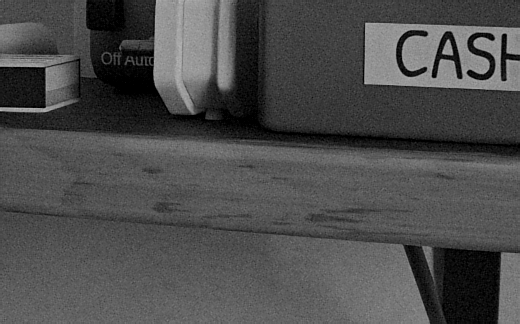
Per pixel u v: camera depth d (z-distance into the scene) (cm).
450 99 36.8
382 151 35.4
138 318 60.7
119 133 38.9
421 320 56.3
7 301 63.0
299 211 36.0
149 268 60.2
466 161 34.4
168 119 41.8
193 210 37.0
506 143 36.5
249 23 40.9
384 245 56.4
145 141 37.4
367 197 35.3
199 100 41.5
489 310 54.6
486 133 36.5
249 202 36.4
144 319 60.6
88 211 38.1
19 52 53.7
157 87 41.0
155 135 38.5
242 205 36.5
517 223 34.0
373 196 35.2
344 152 35.5
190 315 59.8
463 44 36.4
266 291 58.4
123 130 39.1
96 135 38.1
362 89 37.6
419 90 37.0
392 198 35.0
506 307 55.0
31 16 60.6
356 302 57.1
